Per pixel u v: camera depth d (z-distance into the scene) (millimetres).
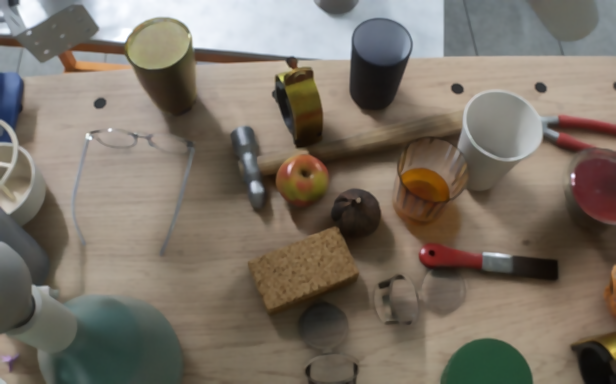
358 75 707
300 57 1045
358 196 655
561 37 584
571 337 642
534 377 625
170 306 664
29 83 794
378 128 732
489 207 710
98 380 483
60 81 794
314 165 676
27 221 683
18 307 325
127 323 514
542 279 671
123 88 787
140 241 697
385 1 1097
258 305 664
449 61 799
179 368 589
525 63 798
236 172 733
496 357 576
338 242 663
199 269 682
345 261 654
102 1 1108
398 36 708
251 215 709
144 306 583
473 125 696
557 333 645
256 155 742
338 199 679
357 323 654
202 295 669
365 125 758
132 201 718
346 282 655
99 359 475
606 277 670
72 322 432
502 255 672
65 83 792
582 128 754
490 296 664
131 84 789
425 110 767
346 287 672
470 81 785
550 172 728
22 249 604
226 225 704
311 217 707
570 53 1859
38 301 378
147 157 743
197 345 646
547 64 797
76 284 675
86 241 697
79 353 459
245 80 789
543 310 656
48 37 479
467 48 1865
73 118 769
